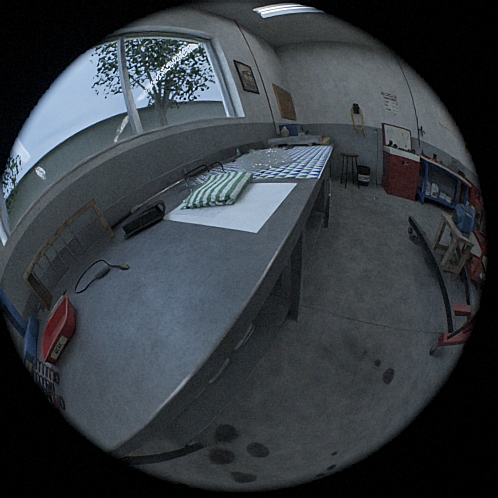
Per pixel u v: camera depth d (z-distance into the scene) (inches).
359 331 26.97
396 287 30.01
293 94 77.49
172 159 29.68
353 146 81.33
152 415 2.13
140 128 23.31
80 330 5.09
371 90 38.07
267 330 30.02
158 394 2.85
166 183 29.21
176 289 6.58
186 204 14.11
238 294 5.65
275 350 31.18
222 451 10.36
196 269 7.35
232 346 5.08
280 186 13.41
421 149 38.14
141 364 3.78
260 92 48.61
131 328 5.17
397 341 18.98
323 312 35.08
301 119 90.70
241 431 15.52
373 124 58.27
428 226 37.94
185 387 3.24
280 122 68.68
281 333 34.33
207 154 37.28
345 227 58.28
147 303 6.23
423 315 18.04
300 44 34.45
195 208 14.24
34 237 8.17
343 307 33.89
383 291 31.56
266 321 31.80
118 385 2.86
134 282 7.72
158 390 2.98
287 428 14.27
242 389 24.83
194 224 11.45
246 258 7.10
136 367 3.65
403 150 46.18
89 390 2.07
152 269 8.29
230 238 8.71
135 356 4.05
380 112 47.02
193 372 3.57
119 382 2.98
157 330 4.98
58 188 11.35
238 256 7.35
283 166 19.87
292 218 8.76
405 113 30.23
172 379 3.35
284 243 7.36
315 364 25.35
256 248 7.48
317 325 32.91
